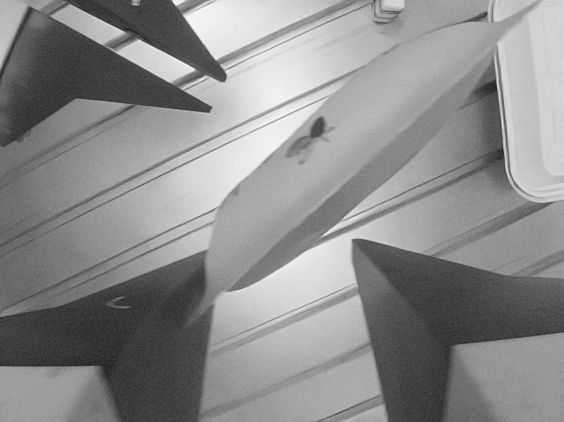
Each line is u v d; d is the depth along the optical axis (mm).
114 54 110
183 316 66
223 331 334
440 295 50
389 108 71
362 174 75
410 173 317
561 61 244
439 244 325
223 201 97
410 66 75
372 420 346
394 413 61
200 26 302
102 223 322
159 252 326
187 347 67
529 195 276
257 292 330
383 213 324
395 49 84
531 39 244
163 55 305
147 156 315
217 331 334
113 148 315
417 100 65
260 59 306
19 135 103
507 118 265
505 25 60
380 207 333
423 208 321
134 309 54
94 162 316
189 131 313
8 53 96
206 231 323
